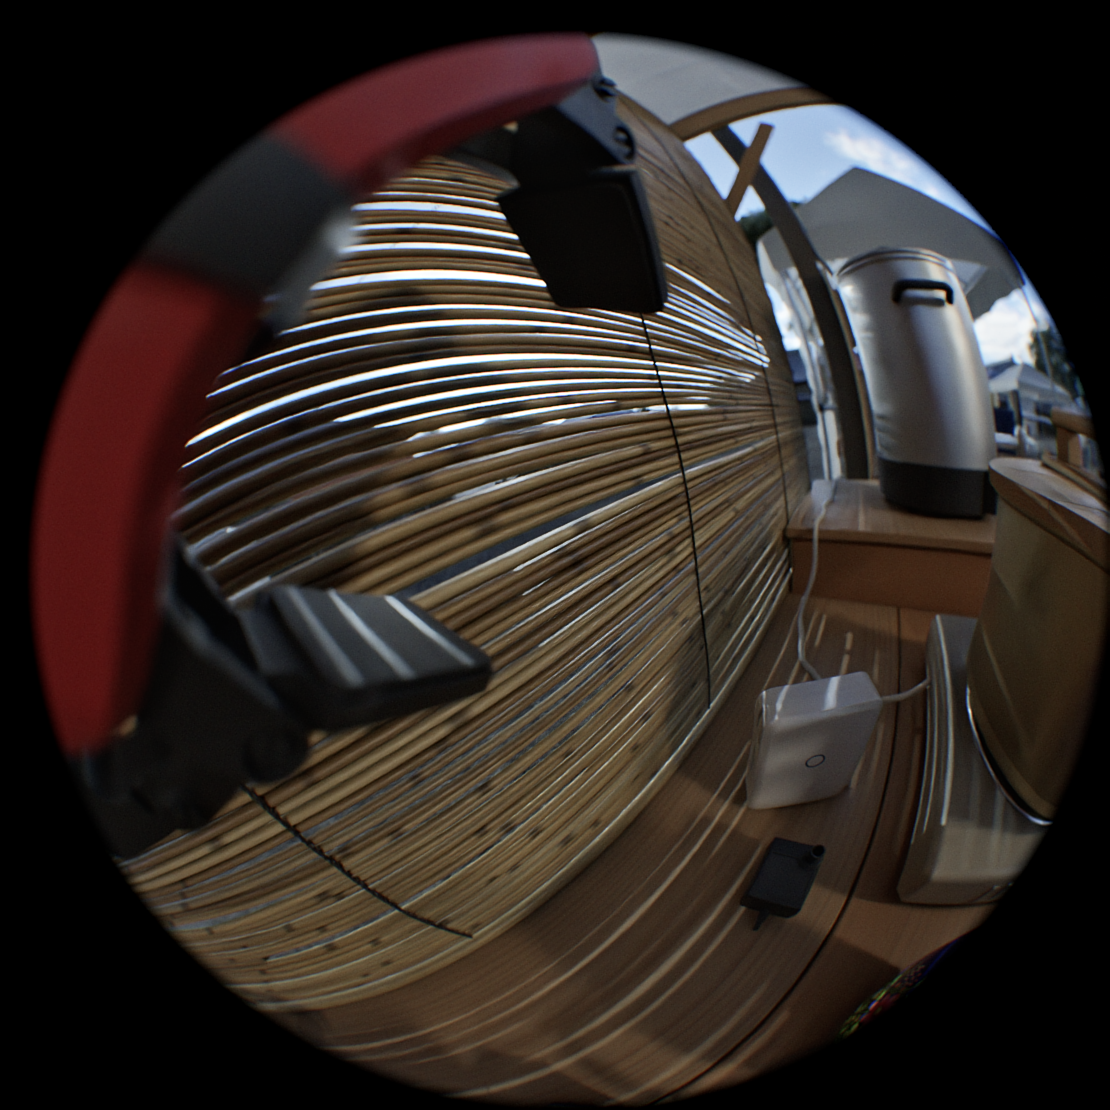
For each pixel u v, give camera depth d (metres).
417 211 0.069
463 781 0.114
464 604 0.112
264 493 0.065
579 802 0.163
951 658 0.138
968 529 0.201
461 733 0.114
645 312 0.064
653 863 0.162
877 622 0.291
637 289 0.057
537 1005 0.069
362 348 0.078
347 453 0.082
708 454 0.229
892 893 0.058
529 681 0.135
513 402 0.118
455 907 0.109
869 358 0.271
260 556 0.066
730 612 0.280
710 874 0.141
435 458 0.099
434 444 0.100
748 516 0.293
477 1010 0.061
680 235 0.204
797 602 0.394
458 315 0.096
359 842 0.083
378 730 0.094
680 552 0.209
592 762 0.170
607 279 0.057
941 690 0.129
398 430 0.090
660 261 0.050
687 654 0.227
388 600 0.068
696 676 0.240
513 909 0.135
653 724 0.207
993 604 0.081
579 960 0.101
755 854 0.142
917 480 0.264
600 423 0.148
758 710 0.157
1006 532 0.066
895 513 0.313
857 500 0.401
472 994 0.074
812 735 0.134
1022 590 0.050
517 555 0.125
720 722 0.266
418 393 0.094
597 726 0.168
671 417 0.194
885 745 0.162
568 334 0.132
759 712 0.155
